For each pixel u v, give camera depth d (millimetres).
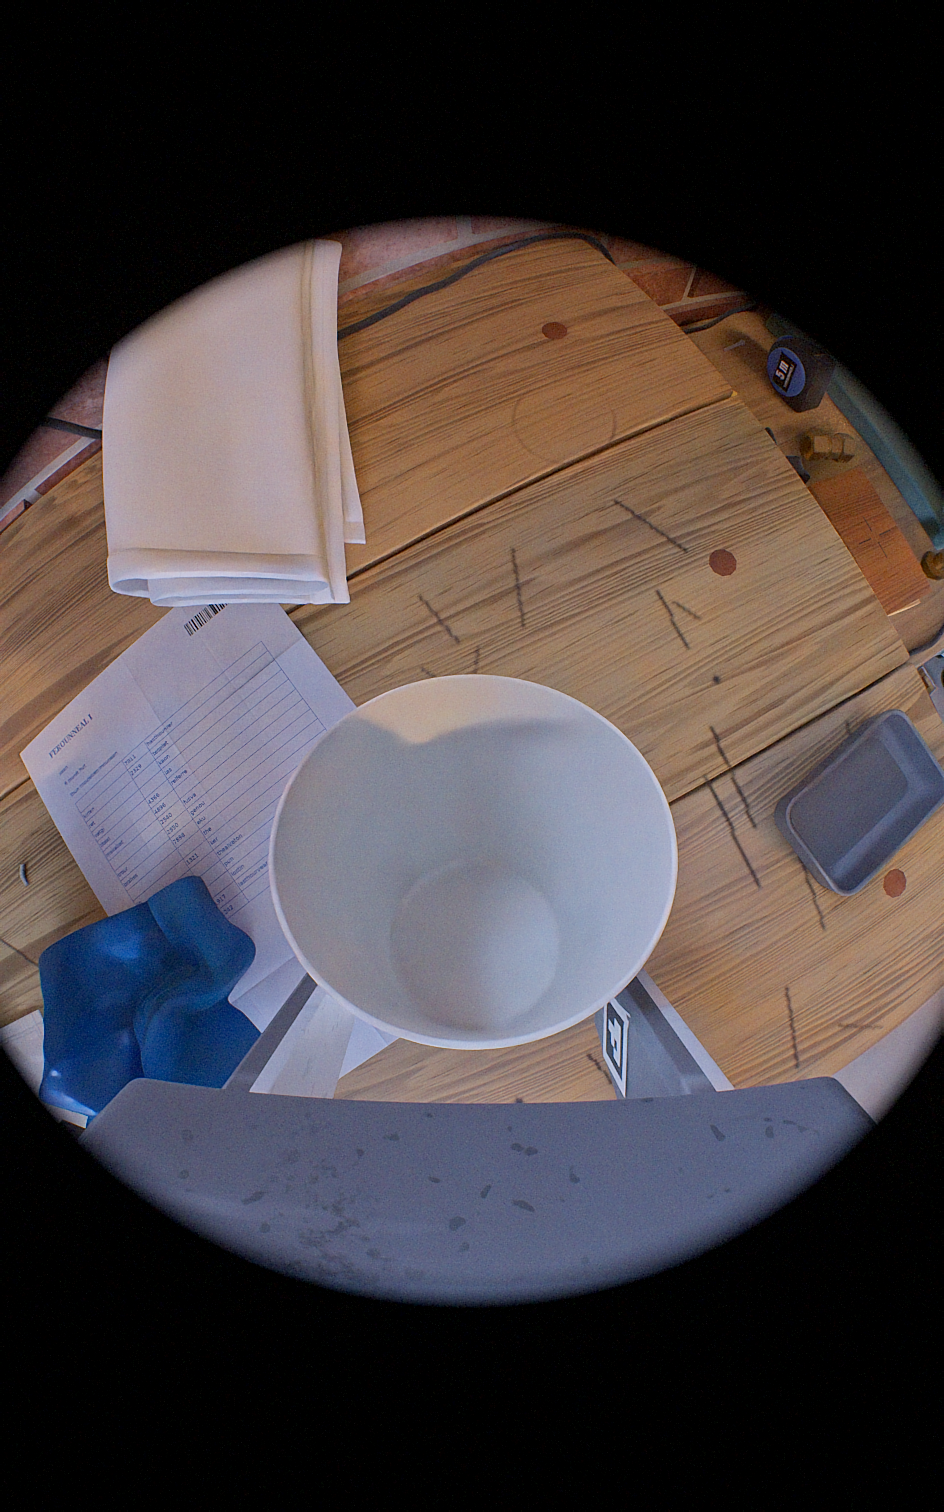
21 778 289
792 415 437
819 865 235
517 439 283
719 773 264
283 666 281
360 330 294
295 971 268
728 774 264
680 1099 52
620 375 283
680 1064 72
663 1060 75
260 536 212
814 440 405
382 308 297
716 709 265
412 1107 52
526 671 273
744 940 256
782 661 265
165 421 182
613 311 287
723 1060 252
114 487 176
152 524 183
